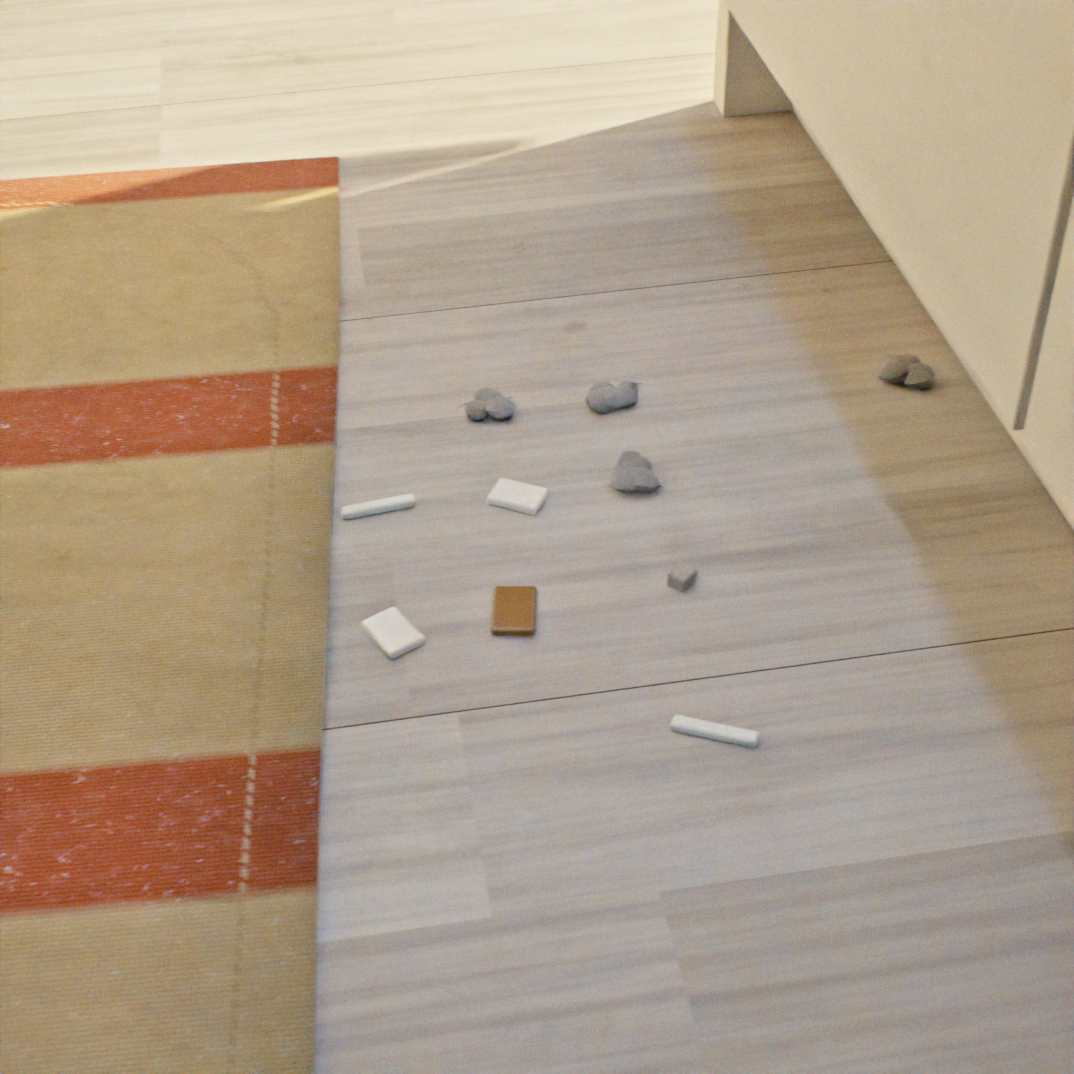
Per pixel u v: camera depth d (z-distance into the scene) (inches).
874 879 14.01
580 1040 12.87
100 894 13.98
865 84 16.77
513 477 18.66
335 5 30.17
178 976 13.30
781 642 16.37
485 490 18.49
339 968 13.47
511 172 24.65
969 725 15.40
